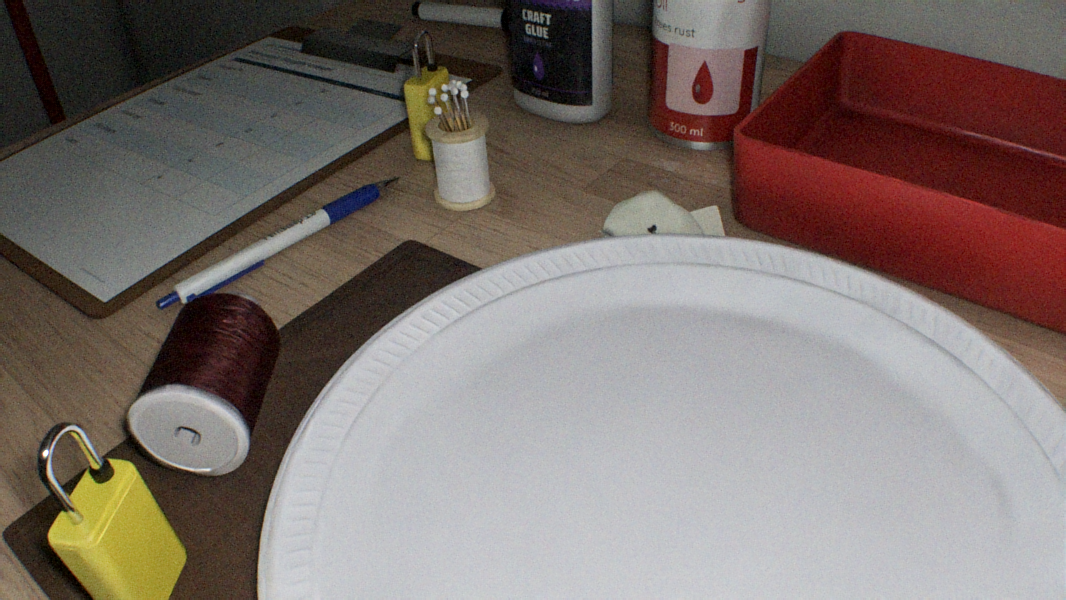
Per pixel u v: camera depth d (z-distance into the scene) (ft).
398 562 0.729
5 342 1.035
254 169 1.387
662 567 0.715
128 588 0.637
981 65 1.312
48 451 0.565
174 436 0.790
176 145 1.490
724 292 1.017
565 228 1.207
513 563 0.725
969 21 1.479
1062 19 1.365
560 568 0.719
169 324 1.055
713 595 0.688
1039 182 1.251
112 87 3.790
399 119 1.526
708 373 0.920
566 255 1.032
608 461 0.820
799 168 1.053
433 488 0.800
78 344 1.026
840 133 1.408
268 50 1.905
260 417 0.901
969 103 1.355
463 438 0.854
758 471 0.800
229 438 0.792
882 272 1.077
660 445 0.835
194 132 1.534
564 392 0.905
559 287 1.014
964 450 0.803
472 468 0.820
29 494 0.815
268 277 1.135
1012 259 0.936
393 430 0.851
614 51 1.809
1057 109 1.265
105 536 0.607
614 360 0.945
